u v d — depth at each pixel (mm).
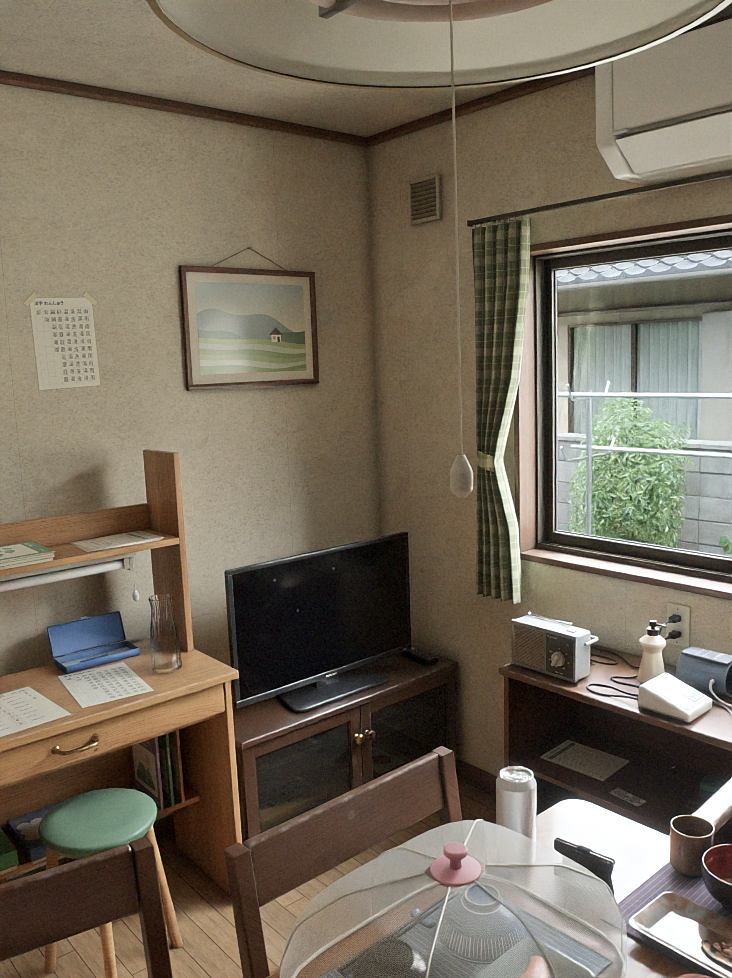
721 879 1229
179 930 2148
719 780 2120
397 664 2924
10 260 2211
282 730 2434
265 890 1154
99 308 2389
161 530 2390
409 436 3012
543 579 2622
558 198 2396
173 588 2379
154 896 1147
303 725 2485
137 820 2012
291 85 2369
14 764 1857
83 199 2326
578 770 2286
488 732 2893
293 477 2907
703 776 2225
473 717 2941
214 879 2430
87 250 2348
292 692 2662
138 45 2016
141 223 2448
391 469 3110
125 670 2225
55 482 2352
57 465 2351
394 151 2884
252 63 726
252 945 1125
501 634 2789
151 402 2526
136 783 2460
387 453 3116
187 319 2561
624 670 2261
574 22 752
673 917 1171
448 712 2935
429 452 2943
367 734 2648
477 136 2594
